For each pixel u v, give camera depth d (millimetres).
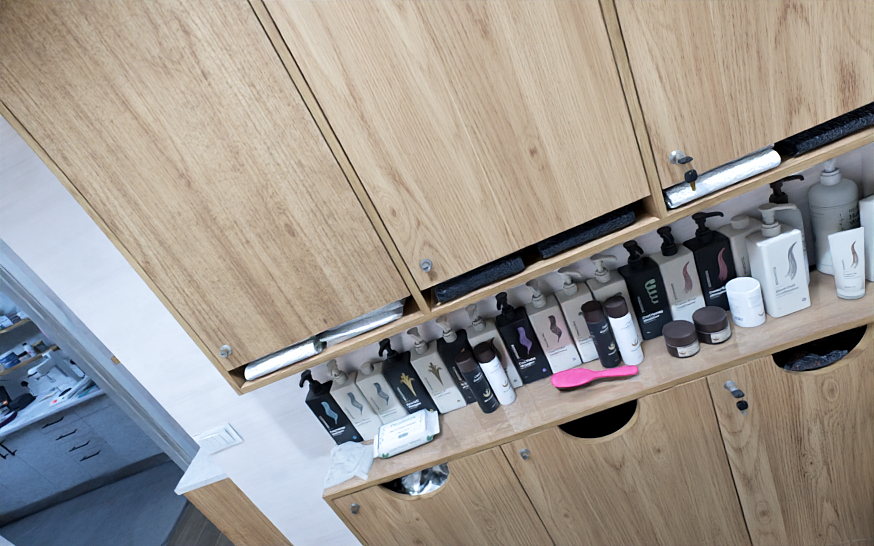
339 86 796
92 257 1191
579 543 1323
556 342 1208
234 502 1823
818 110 805
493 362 1176
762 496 1226
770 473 1188
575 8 740
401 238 919
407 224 906
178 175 867
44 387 4167
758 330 1073
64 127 831
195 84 796
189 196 885
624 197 877
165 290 977
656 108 805
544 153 842
